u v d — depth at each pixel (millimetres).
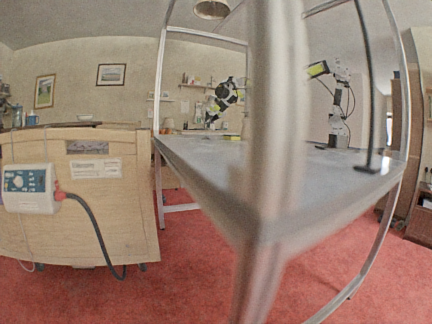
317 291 785
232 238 218
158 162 1395
